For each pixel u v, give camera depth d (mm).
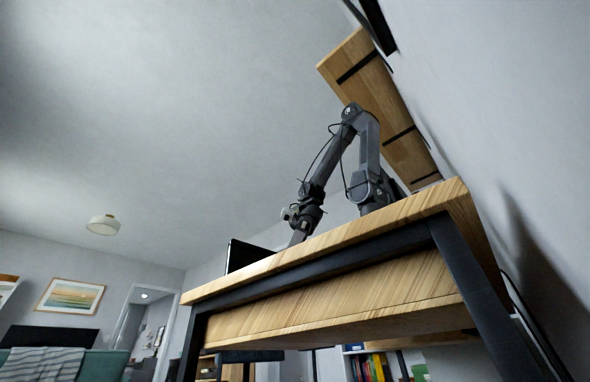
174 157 2838
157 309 7603
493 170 273
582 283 206
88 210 3598
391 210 312
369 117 610
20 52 1854
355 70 834
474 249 400
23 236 3999
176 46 1887
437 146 691
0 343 3198
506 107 158
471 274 240
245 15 1751
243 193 3493
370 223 324
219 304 505
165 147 2707
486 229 690
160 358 4703
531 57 108
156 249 4827
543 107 121
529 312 535
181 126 2493
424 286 290
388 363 2144
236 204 3710
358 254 336
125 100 2224
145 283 5090
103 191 3263
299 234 566
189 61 1983
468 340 939
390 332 482
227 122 2488
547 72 104
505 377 194
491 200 381
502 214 361
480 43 144
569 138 115
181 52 1924
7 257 3756
